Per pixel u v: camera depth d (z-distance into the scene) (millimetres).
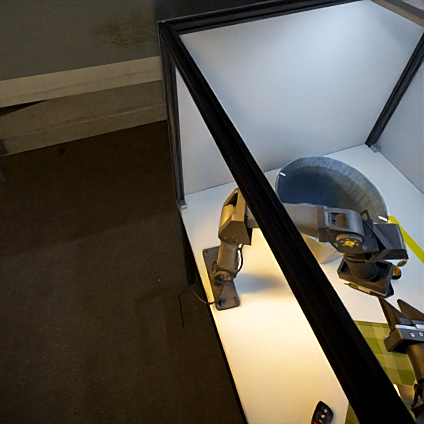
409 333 594
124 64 1454
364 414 236
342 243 633
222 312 941
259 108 1038
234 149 428
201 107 508
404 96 1185
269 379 821
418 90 1124
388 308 675
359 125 1292
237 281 1003
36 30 1222
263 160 1253
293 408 777
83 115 2075
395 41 1017
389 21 950
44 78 1391
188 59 603
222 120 476
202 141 1064
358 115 1240
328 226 630
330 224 633
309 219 652
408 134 1205
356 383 242
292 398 791
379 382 242
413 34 1021
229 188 1266
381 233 645
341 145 1356
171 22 730
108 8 1236
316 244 897
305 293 291
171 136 958
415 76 1122
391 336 617
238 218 672
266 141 1173
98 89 1539
